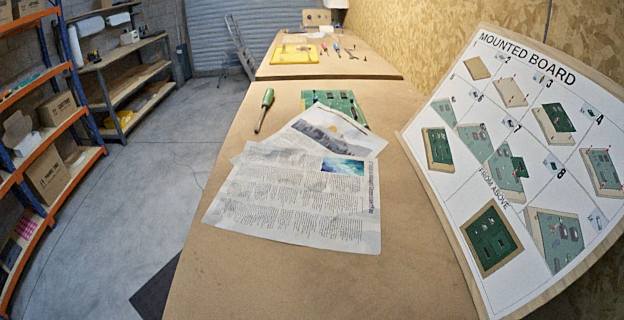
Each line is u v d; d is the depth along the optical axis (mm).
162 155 1893
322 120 558
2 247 555
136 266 988
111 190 1474
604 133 118
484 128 312
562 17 193
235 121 604
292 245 308
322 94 704
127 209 1340
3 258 489
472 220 269
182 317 202
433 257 271
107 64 1688
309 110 596
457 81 406
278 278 264
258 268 275
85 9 1688
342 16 2206
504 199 235
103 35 2089
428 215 337
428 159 408
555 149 185
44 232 959
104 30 2090
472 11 436
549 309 137
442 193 344
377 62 1044
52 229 1008
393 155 474
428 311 205
